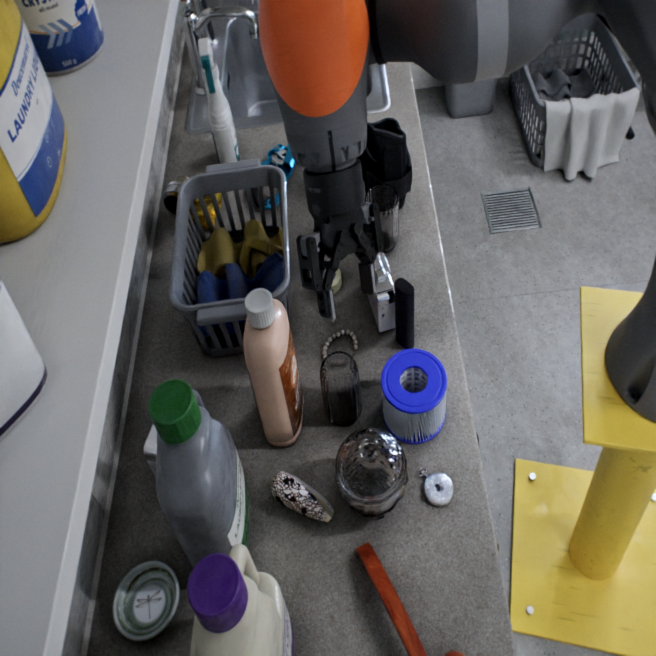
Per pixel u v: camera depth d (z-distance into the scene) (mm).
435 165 2846
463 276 2484
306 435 1110
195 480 837
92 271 573
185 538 881
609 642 1731
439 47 748
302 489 1013
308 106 765
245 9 1562
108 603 984
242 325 1250
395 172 1302
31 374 487
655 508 1916
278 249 1268
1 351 455
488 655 897
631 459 1429
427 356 1078
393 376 1061
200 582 689
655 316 1169
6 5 570
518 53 740
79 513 458
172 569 1004
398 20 809
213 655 707
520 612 1791
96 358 520
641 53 725
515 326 2334
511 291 2423
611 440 1232
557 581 1828
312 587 969
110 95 720
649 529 1884
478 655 898
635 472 1448
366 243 885
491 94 2932
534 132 2712
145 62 750
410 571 968
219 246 1292
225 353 1209
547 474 2003
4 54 550
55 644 412
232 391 1173
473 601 937
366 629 930
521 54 743
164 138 1576
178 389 827
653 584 1801
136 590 981
